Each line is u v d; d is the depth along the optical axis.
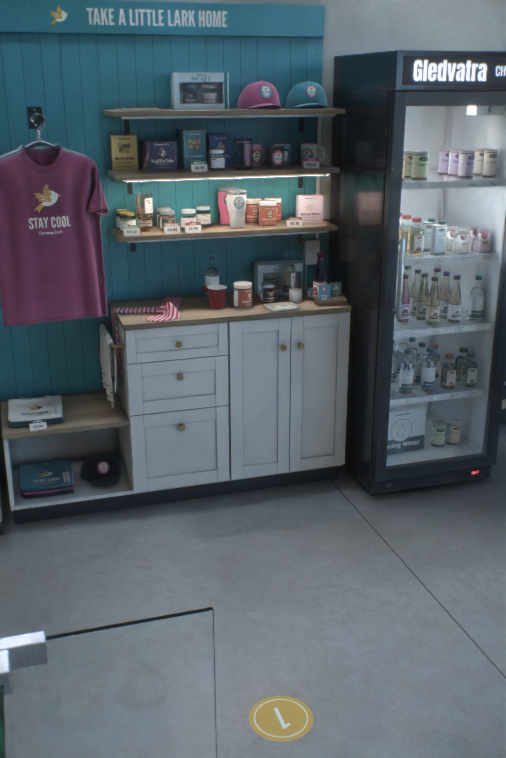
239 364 3.742
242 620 3.055
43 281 3.475
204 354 3.678
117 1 3.494
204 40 3.657
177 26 3.594
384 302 3.586
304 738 2.500
